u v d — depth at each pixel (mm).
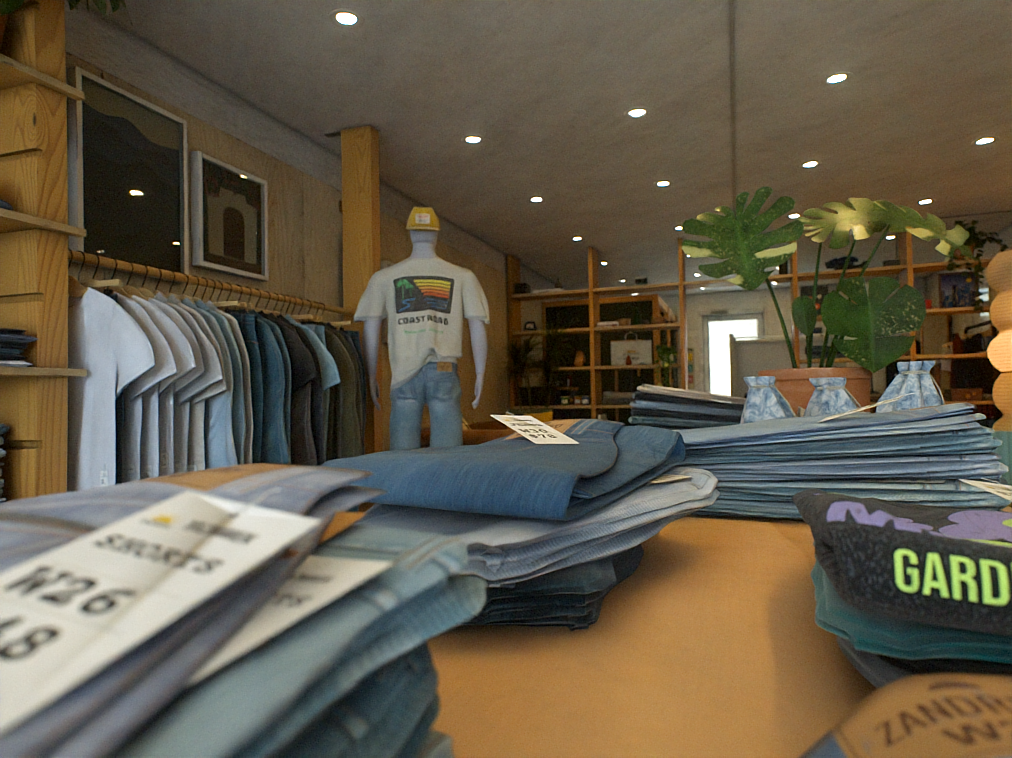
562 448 615
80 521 244
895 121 3767
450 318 3325
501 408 6729
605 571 499
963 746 179
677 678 386
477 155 4127
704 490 650
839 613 354
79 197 2438
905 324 1736
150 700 140
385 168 4334
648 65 3051
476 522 528
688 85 3256
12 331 1839
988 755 172
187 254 2893
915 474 794
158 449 2219
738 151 4156
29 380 1905
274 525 206
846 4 2624
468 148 4010
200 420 2317
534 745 315
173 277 2455
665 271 8156
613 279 8648
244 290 2796
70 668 140
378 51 2887
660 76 3158
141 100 2704
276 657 165
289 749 173
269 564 213
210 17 2629
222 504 220
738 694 365
